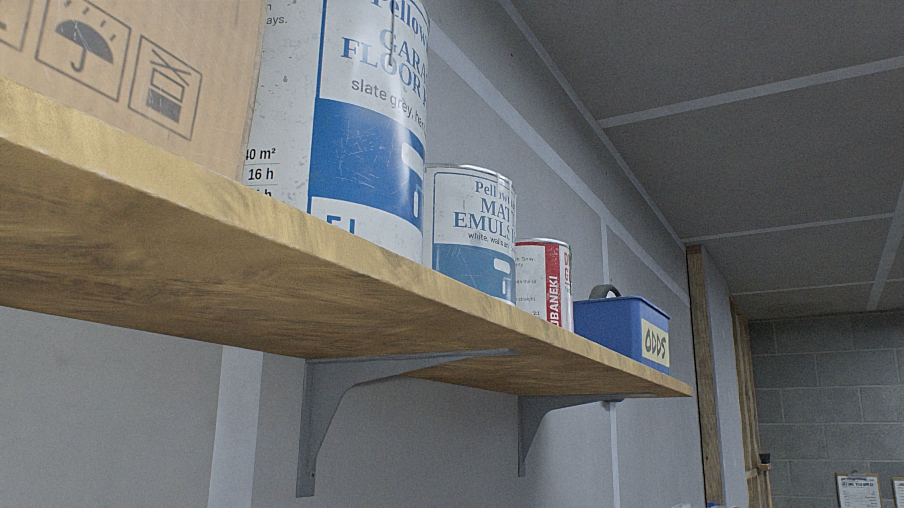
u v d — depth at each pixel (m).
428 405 0.859
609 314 0.964
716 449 2.653
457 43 1.068
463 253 0.608
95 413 0.464
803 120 1.763
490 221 0.630
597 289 1.561
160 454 0.505
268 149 0.418
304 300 0.383
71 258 0.300
